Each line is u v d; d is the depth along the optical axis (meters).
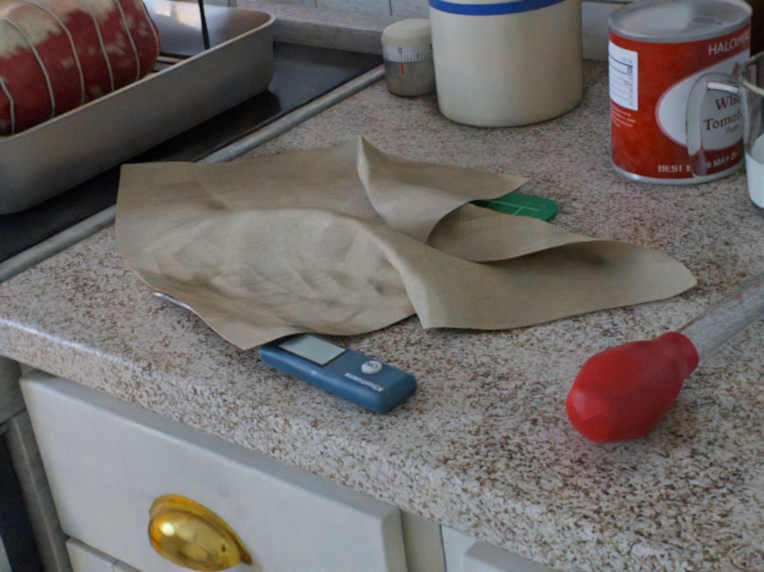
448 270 0.802
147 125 1.089
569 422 0.682
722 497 0.613
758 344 0.730
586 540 0.605
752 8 0.967
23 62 1.067
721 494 0.615
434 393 0.722
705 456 0.643
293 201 0.982
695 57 0.887
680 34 0.893
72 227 0.989
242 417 0.743
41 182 1.010
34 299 0.891
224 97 1.161
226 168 1.069
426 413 0.705
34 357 0.867
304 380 0.745
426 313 0.779
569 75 1.077
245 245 0.894
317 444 0.708
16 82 1.066
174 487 0.853
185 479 0.839
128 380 0.805
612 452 0.654
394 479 0.678
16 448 0.989
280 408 0.727
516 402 0.705
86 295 0.887
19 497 1.009
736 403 0.681
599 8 1.185
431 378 0.737
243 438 0.752
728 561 0.574
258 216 0.894
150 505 0.885
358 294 0.834
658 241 0.859
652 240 0.862
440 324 0.773
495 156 1.028
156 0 1.305
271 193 1.002
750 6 0.918
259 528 0.809
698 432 0.661
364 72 1.247
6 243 0.966
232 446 0.810
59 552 1.036
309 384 0.747
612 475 0.637
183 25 1.294
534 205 0.927
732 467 0.633
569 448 0.661
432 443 0.679
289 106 1.175
